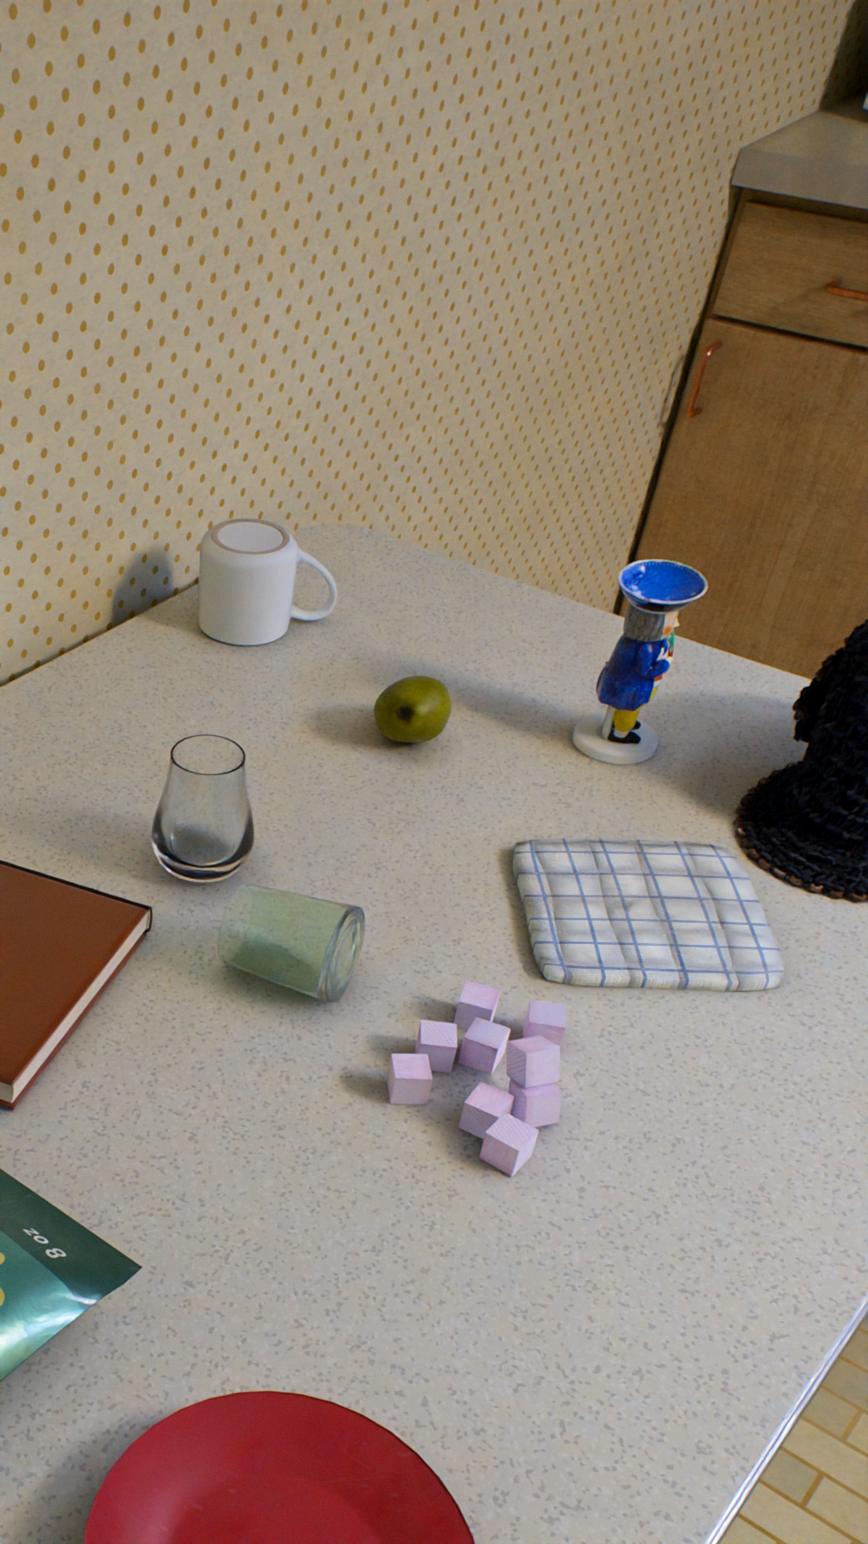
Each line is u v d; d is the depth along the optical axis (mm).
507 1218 965
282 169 1470
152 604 1613
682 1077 1068
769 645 2497
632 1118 1036
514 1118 997
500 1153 987
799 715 1297
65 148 1258
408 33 1527
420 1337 894
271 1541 780
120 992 1115
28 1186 970
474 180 1723
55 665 1468
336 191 1546
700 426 2401
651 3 1841
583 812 1310
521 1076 1013
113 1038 1078
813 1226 972
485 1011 1080
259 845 1261
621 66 1852
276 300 1547
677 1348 897
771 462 2362
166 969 1137
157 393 1470
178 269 1418
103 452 1447
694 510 2467
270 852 1254
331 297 1616
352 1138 1012
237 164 1419
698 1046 1093
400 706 1334
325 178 1524
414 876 1235
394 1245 945
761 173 2181
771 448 2352
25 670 1501
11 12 1167
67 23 1210
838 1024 1115
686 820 1304
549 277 1946
